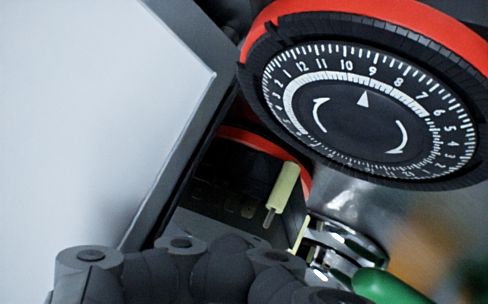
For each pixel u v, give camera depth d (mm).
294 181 254
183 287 150
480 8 109
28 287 152
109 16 170
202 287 149
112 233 169
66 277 129
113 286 126
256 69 136
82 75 164
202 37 193
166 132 183
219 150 267
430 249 307
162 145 182
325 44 116
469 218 256
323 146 151
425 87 112
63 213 159
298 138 157
